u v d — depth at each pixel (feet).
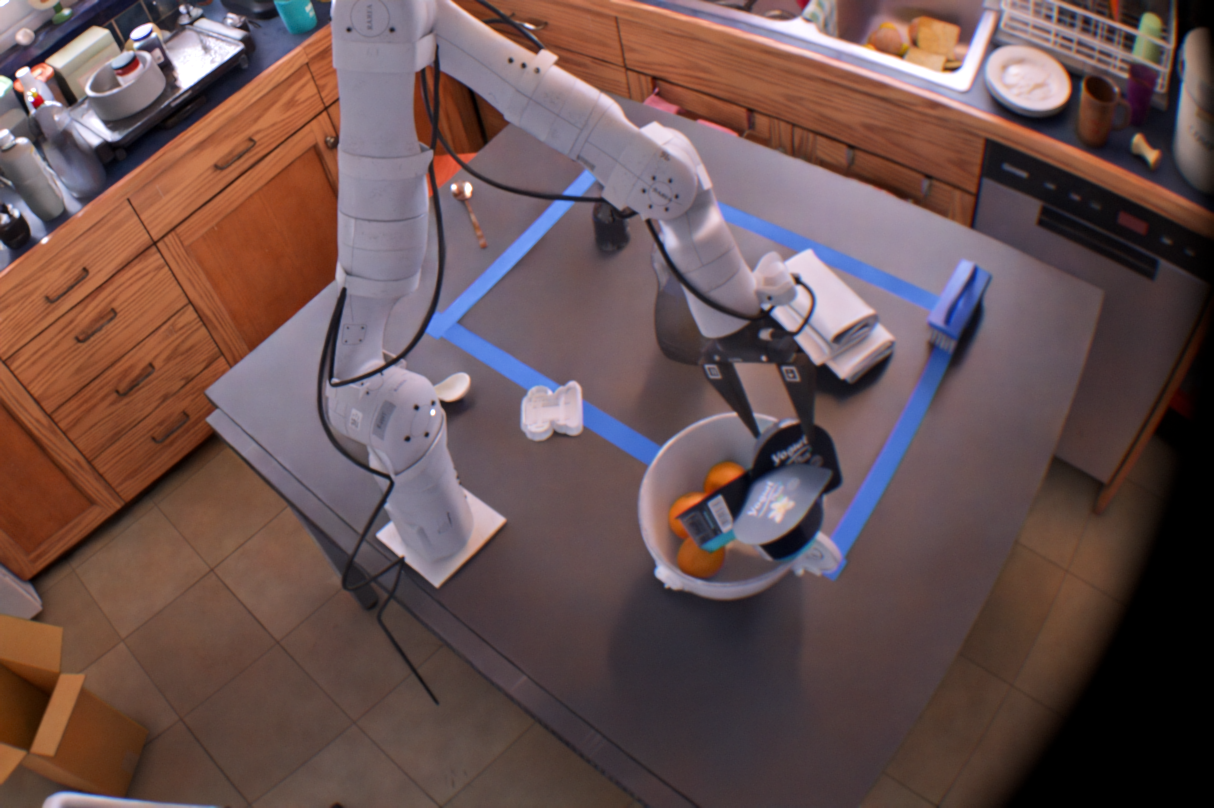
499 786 4.894
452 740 5.319
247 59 7.353
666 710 2.647
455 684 5.661
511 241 4.891
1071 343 2.653
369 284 2.962
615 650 2.944
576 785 4.659
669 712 2.635
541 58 2.698
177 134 6.887
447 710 5.522
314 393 4.654
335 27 2.800
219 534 7.571
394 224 2.883
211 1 8.485
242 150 7.218
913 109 4.174
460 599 3.429
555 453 3.778
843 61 4.509
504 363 4.289
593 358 4.072
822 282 3.574
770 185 4.323
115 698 6.594
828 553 2.343
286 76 7.153
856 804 1.934
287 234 7.794
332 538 3.941
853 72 4.419
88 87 7.099
